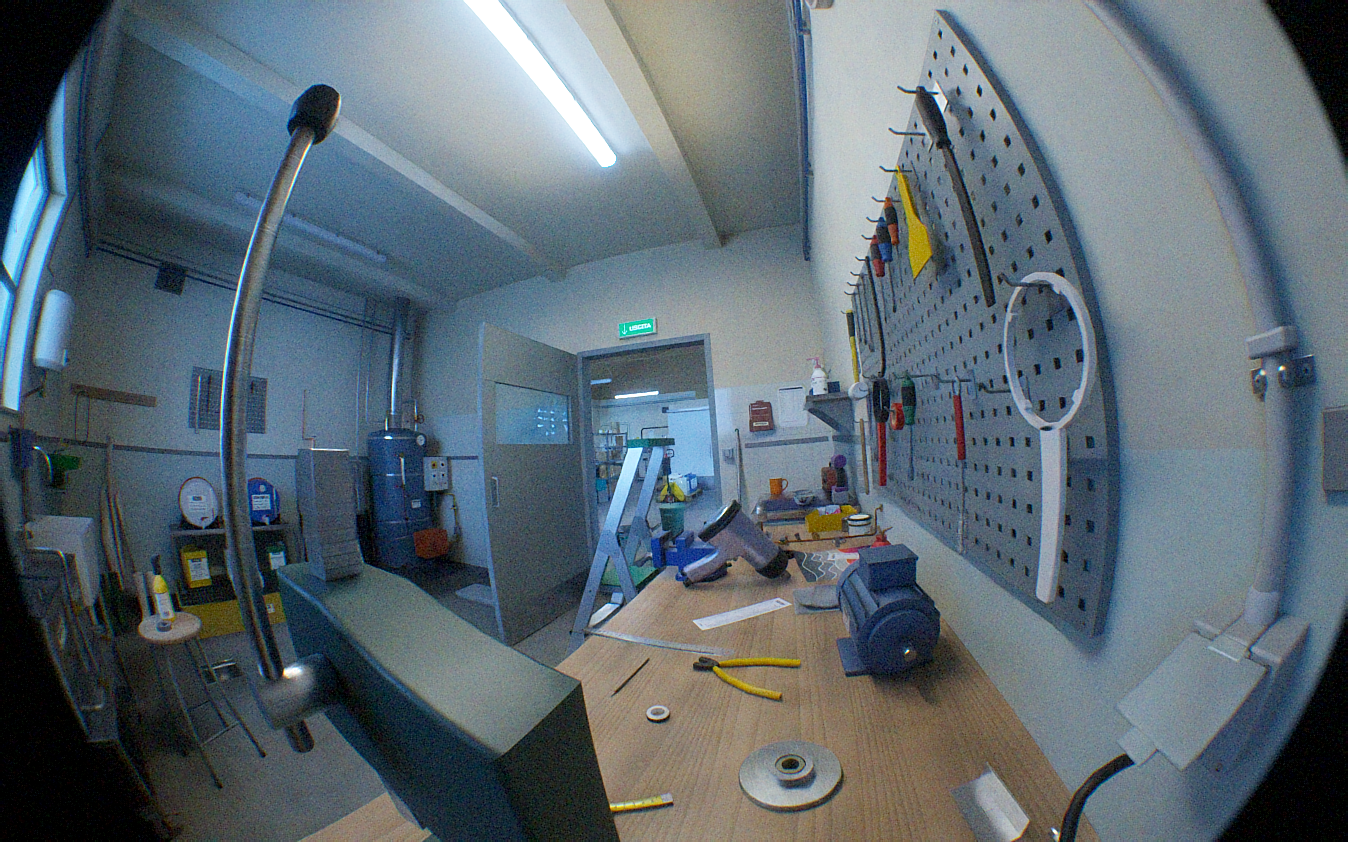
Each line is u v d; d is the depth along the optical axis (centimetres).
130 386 82.3
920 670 44.2
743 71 149.7
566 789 9.7
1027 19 15.6
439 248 279.4
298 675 8.4
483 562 346.1
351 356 321.0
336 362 301.9
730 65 145.9
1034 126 22.5
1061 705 19.0
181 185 83.6
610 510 167.5
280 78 76.3
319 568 13.3
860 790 24.3
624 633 71.9
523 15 104.2
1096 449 21.1
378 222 221.3
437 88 129.5
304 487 14.1
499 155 190.7
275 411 228.8
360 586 13.7
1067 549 24.0
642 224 292.8
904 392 70.7
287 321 243.9
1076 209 20.9
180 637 34.6
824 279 219.2
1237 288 6.1
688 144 204.6
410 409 398.0
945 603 58.8
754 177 239.4
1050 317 27.0
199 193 101.1
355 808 47.0
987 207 34.6
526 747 8.9
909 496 82.3
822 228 190.1
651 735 39.1
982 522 44.1
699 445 1020.9
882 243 70.8
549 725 10.3
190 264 133.8
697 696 48.4
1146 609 12.6
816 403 180.5
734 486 291.4
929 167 47.3
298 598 11.4
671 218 287.4
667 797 26.9
